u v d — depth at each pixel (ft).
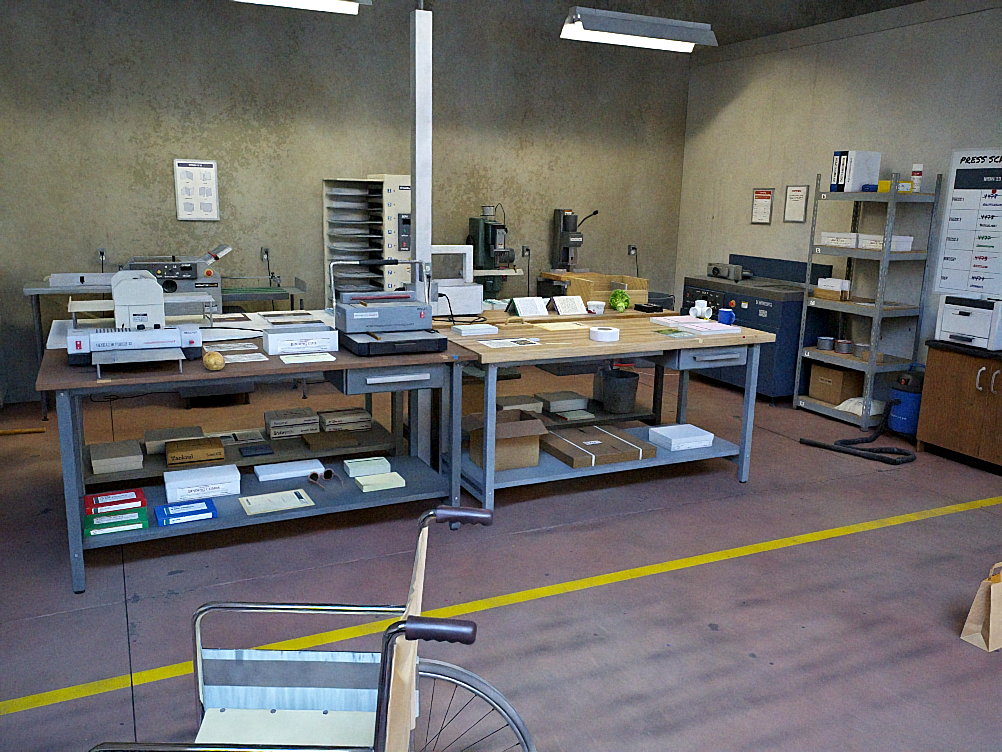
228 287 22.446
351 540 13.228
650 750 8.459
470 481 14.661
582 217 26.657
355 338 12.796
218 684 6.250
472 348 13.535
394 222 22.049
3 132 19.629
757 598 11.668
